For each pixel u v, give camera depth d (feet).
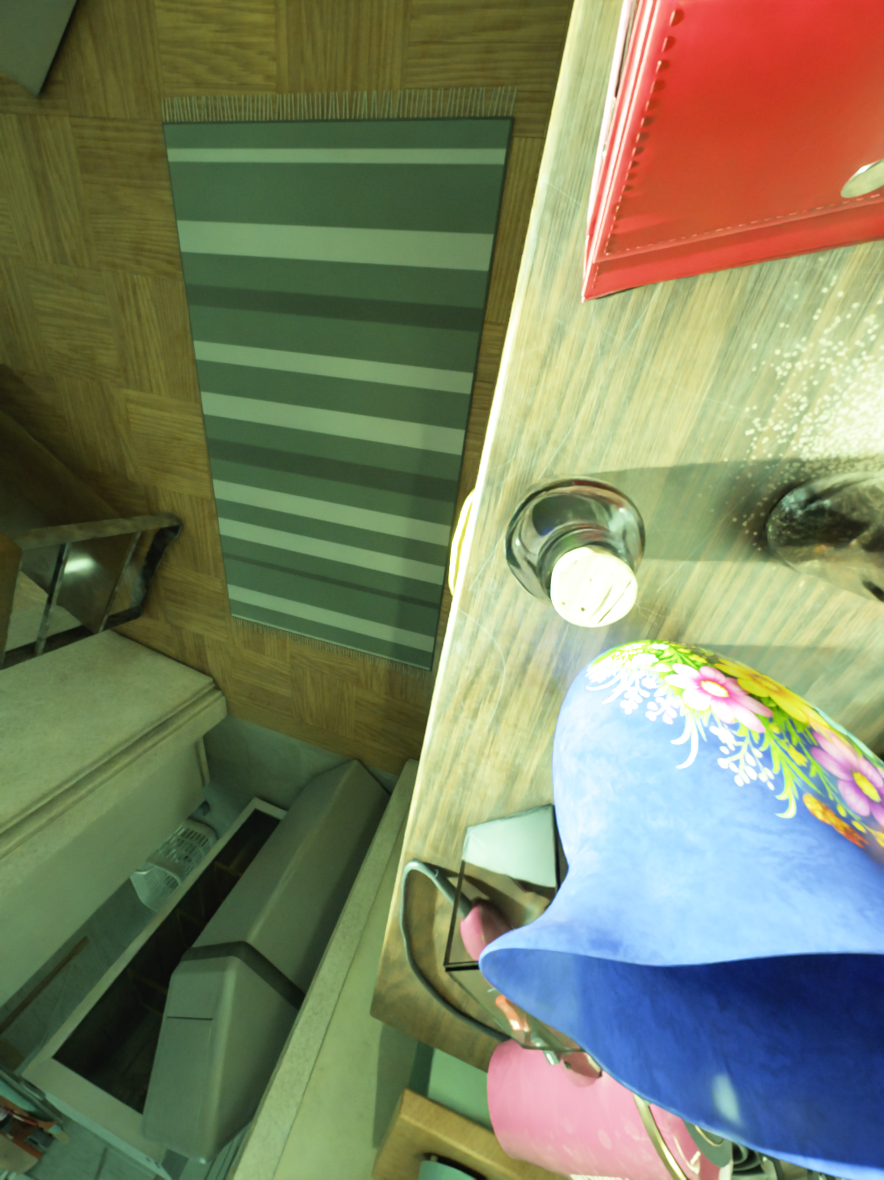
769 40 0.173
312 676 4.211
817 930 0.168
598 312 0.403
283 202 2.461
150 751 3.851
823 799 0.231
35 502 3.519
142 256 2.861
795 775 0.244
